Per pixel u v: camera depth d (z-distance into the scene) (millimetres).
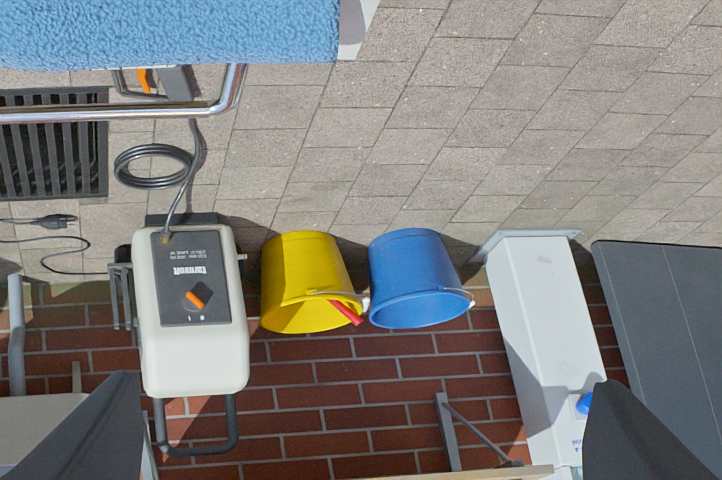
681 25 1534
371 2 467
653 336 2484
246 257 2267
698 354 2508
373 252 2434
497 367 2612
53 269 2450
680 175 2170
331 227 2345
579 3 1463
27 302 2516
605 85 1736
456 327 2637
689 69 1684
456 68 1651
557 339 2382
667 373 2455
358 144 1920
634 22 1523
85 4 418
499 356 2624
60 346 2487
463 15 1486
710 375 2496
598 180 2175
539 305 2407
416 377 2574
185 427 2456
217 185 2057
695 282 2595
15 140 1773
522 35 1553
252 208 2193
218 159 1937
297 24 439
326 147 1925
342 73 1644
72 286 2545
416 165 2037
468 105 1789
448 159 2018
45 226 2113
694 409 2441
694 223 2486
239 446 2456
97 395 107
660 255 2592
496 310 2561
